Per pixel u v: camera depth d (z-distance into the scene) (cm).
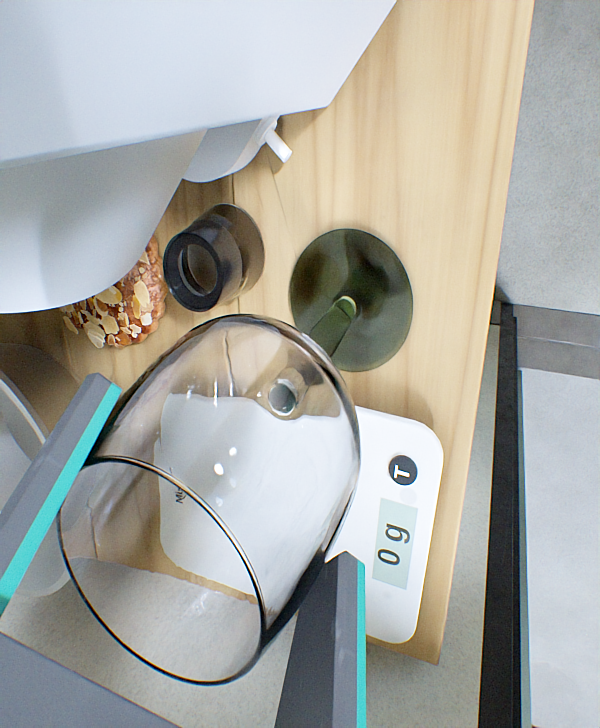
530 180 100.3
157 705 40.4
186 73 12.8
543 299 107.2
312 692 13.2
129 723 8.2
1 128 8.9
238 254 29.4
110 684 41.8
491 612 47.2
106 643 44.8
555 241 102.5
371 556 35.0
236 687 41.6
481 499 59.7
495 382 82.2
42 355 39.9
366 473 32.7
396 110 26.2
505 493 60.5
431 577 36.0
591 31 88.8
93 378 12.9
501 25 23.4
